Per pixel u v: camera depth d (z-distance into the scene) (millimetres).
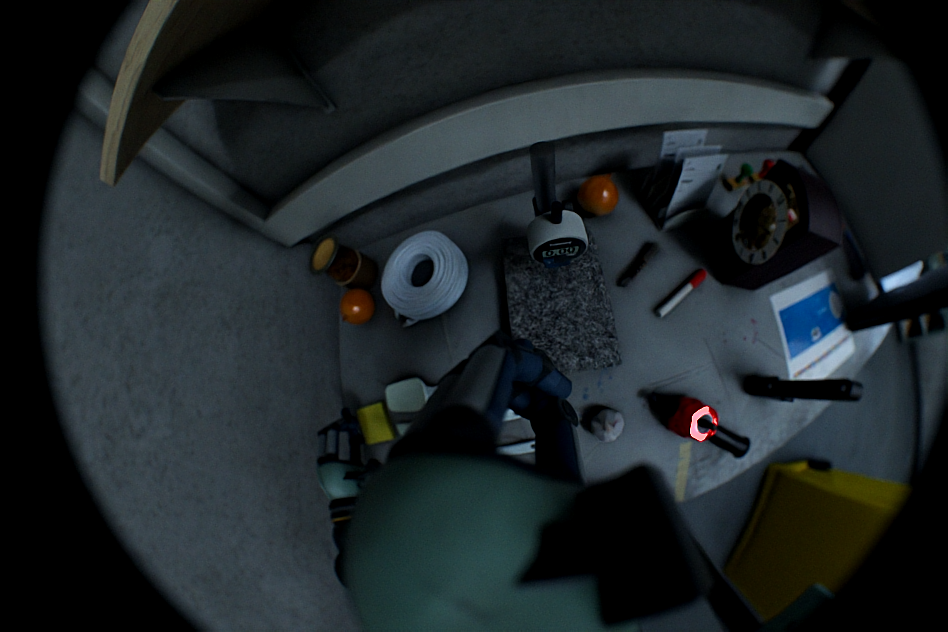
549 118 319
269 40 116
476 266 447
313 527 243
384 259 507
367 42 187
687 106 288
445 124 301
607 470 279
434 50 225
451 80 274
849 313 189
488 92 297
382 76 239
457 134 323
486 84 291
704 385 283
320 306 529
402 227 583
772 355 254
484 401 58
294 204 346
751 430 225
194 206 209
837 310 209
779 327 263
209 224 245
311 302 501
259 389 294
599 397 324
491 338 96
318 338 495
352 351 447
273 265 402
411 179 387
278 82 149
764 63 181
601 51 245
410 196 488
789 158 350
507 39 226
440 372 393
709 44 193
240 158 245
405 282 410
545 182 229
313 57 174
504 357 85
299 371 407
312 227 420
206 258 237
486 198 551
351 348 450
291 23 118
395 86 260
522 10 188
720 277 331
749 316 293
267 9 79
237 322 288
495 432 51
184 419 129
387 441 365
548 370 114
